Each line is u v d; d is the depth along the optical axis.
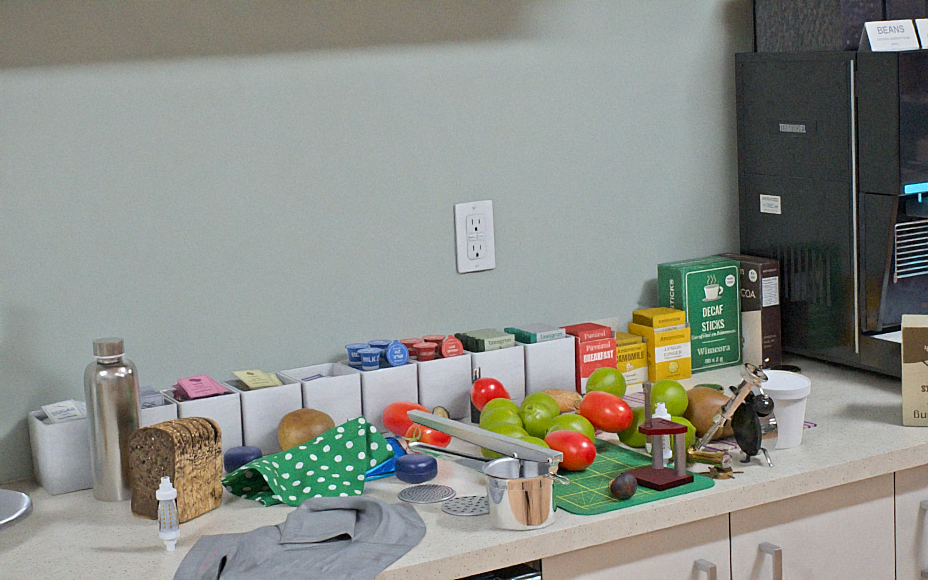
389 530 1.856
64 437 2.101
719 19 2.695
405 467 2.069
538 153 2.544
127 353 2.244
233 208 2.301
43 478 2.128
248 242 2.317
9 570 1.812
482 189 2.500
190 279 2.279
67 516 2.008
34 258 2.167
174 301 2.270
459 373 2.388
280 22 2.309
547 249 2.569
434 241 2.467
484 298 2.520
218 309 2.304
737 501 1.980
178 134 2.250
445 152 2.462
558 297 2.588
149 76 2.221
